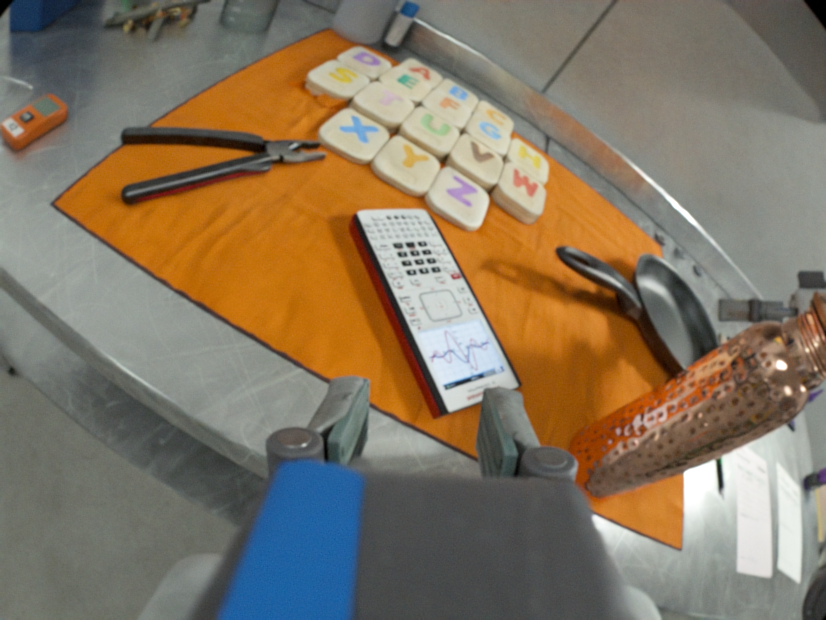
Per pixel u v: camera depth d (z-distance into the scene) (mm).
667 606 324
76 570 715
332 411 126
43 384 703
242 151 381
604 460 324
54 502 771
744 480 491
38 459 797
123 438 749
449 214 447
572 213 595
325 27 603
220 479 807
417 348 336
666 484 406
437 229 417
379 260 364
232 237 330
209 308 292
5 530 653
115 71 365
